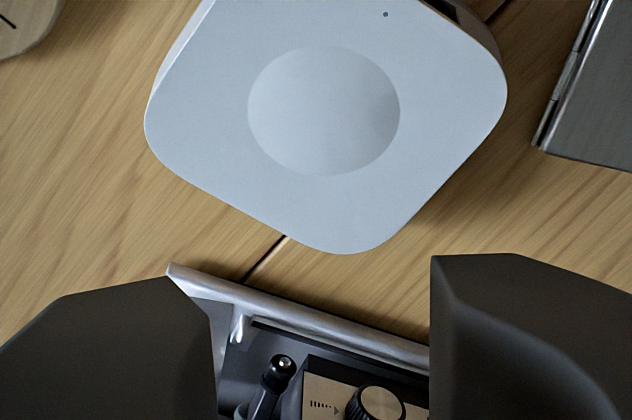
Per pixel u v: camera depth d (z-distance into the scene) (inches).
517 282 4.86
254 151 12.94
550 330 4.10
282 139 12.76
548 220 14.88
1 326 16.13
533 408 4.13
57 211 14.75
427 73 12.26
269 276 15.51
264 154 12.97
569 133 13.43
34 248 15.17
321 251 15.22
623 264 15.39
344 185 13.26
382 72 12.24
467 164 14.27
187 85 12.35
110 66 13.31
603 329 4.10
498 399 4.39
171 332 4.33
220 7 11.73
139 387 3.73
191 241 15.09
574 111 13.23
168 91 12.40
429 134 12.79
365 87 12.31
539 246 15.17
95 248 15.17
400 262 15.35
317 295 15.75
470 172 14.35
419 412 15.67
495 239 15.09
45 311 4.91
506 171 14.34
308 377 15.20
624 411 3.41
